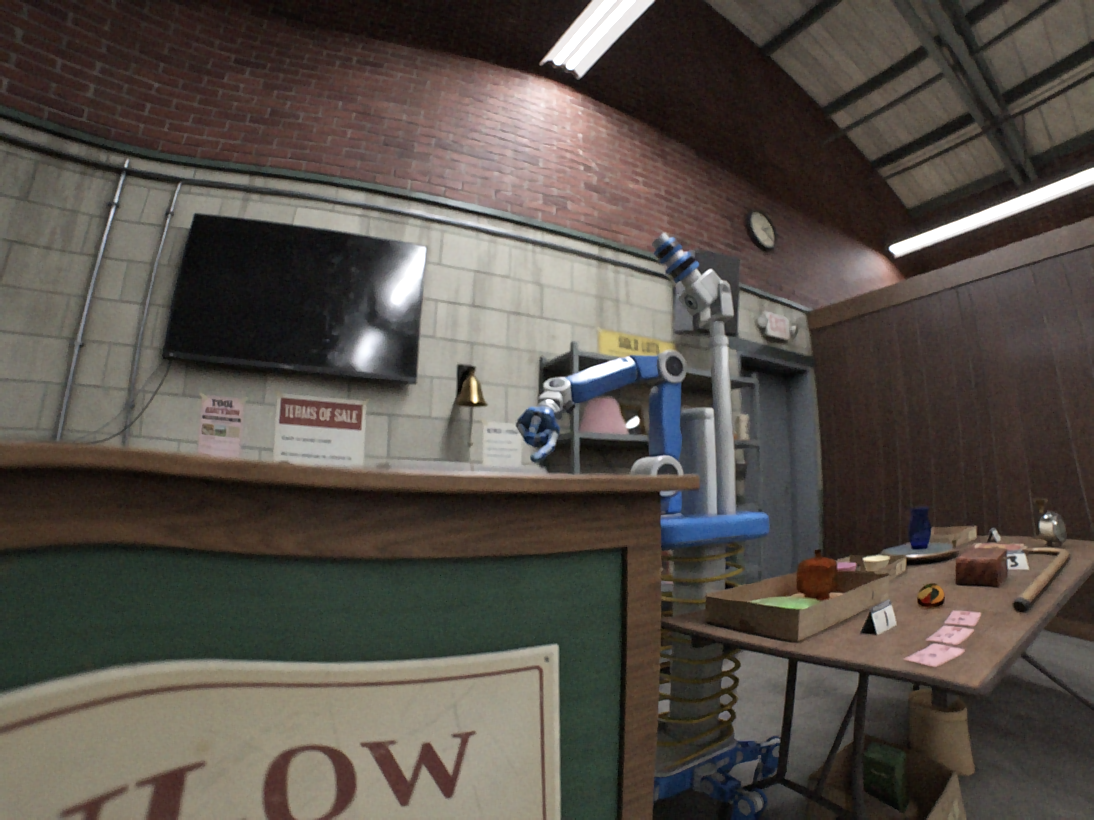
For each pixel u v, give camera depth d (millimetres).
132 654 411
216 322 1876
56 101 1679
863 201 5674
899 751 1165
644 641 748
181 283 1800
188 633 444
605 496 756
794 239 4404
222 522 486
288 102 2235
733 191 4021
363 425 2245
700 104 4091
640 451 3023
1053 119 4725
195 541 464
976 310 2830
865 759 1168
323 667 514
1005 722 1477
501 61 3024
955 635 723
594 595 731
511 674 635
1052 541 1393
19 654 374
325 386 2183
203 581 468
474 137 2807
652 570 777
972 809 1115
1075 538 2222
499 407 2612
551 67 3238
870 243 5473
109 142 1726
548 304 2870
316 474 511
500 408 2614
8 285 1513
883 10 4218
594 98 3386
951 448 2956
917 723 1325
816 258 4575
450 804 544
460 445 2473
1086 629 2159
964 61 3604
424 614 602
